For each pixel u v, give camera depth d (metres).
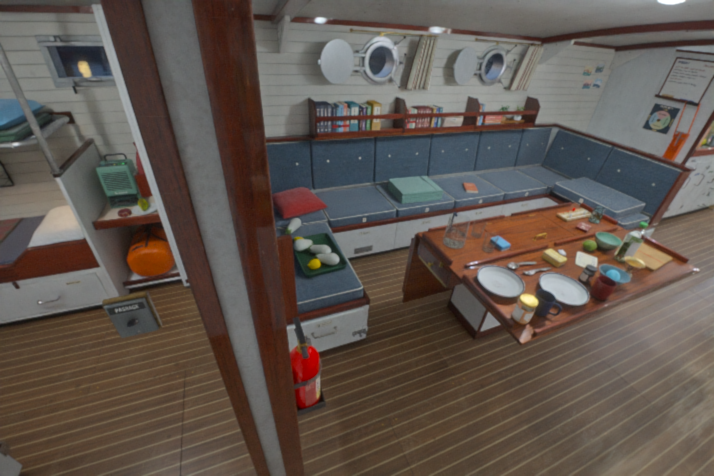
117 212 2.011
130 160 2.071
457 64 2.662
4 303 1.847
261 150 0.421
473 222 1.959
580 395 1.814
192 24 0.363
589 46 3.241
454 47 2.712
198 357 1.888
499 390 1.820
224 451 1.476
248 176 0.434
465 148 3.259
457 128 2.947
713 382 1.914
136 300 0.511
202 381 1.763
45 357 1.809
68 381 1.701
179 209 0.469
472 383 1.850
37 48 1.754
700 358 2.068
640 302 2.514
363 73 2.539
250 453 0.943
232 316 0.629
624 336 2.205
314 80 2.437
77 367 1.774
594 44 3.252
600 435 1.625
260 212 0.470
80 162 1.875
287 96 2.427
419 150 3.060
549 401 1.776
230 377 0.718
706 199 3.859
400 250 2.937
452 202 2.857
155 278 2.274
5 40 1.683
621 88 3.501
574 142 3.407
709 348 2.143
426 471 1.457
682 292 2.646
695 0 1.455
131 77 0.364
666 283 1.557
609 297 1.463
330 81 2.368
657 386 1.880
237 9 0.330
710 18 1.852
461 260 1.642
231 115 0.384
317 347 1.895
